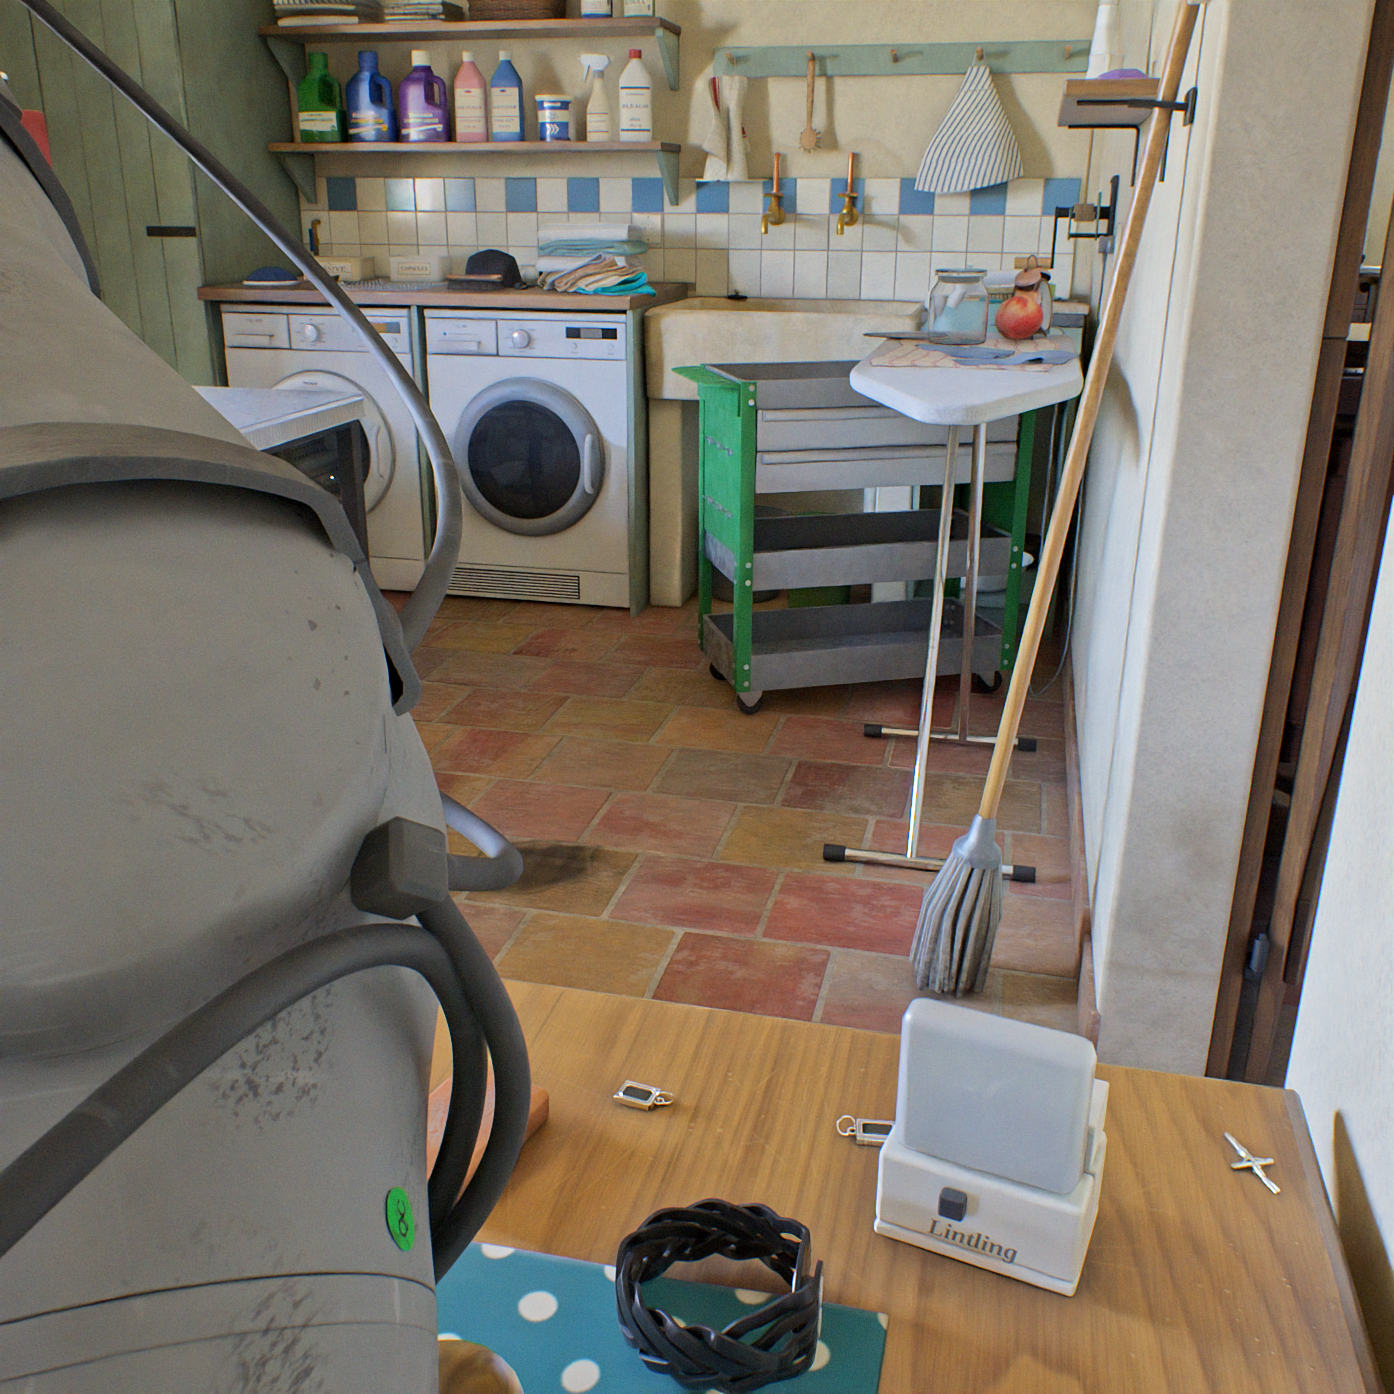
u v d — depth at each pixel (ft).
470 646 12.001
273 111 13.750
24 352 0.663
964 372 7.244
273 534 0.663
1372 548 7.300
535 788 9.118
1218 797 5.556
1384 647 2.003
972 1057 1.603
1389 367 4.918
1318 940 2.239
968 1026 1.606
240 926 0.587
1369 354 4.927
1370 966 1.933
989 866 6.471
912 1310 1.622
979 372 7.247
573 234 12.724
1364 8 4.543
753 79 12.924
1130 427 6.960
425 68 13.167
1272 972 5.792
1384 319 4.871
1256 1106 1.991
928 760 9.610
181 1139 0.604
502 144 12.926
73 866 0.550
